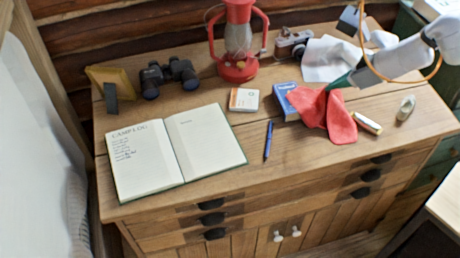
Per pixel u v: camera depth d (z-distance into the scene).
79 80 1.249
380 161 1.014
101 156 0.952
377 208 1.427
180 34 1.265
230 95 1.087
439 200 0.939
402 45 0.730
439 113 1.045
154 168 0.908
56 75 1.115
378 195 1.307
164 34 1.256
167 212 0.947
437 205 0.930
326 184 1.086
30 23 0.923
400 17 1.337
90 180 1.437
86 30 1.106
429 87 1.115
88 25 1.102
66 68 1.204
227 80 1.115
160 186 0.877
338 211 1.308
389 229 1.711
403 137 0.989
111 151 0.940
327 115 0.977
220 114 1.024
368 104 1.066
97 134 0.998
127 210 0.855
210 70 1.155
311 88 1.106
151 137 0.968
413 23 1.271
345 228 1.505
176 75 1.095
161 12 1.142
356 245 1.665
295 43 1.152
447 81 1.169
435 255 1.367
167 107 1.059
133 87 1.111
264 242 1.340
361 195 1.183
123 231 0.968
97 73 0.954
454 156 1.545
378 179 1.183
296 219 1.245
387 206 1.450
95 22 1.104
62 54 1.187
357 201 1.287
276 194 1.040
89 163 1.424
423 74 1.290
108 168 0.928
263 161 0.943
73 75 1.225
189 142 0.964
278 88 1.054
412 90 1.105
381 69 0.775
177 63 1.108
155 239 1.062
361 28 0.710
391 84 1.121
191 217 1.007
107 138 0.966
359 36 0.713
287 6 1.262
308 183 1.043
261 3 1.212
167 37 1.257
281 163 0.939
